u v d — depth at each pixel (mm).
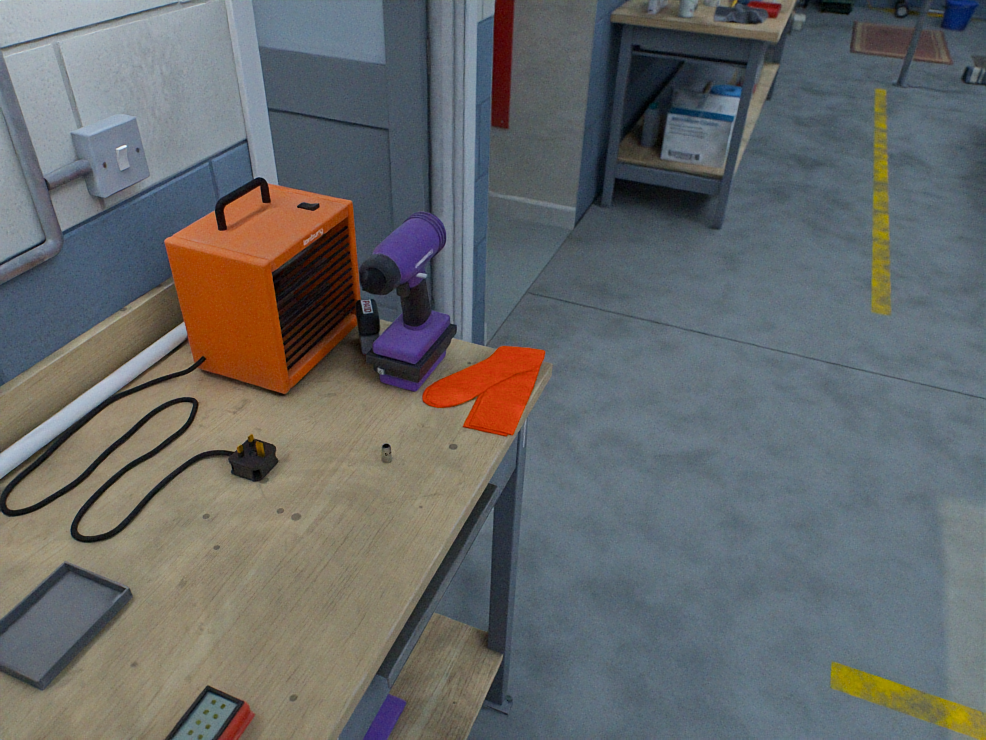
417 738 1429
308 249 1136
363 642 790
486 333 2889
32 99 924
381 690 902
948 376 2761
